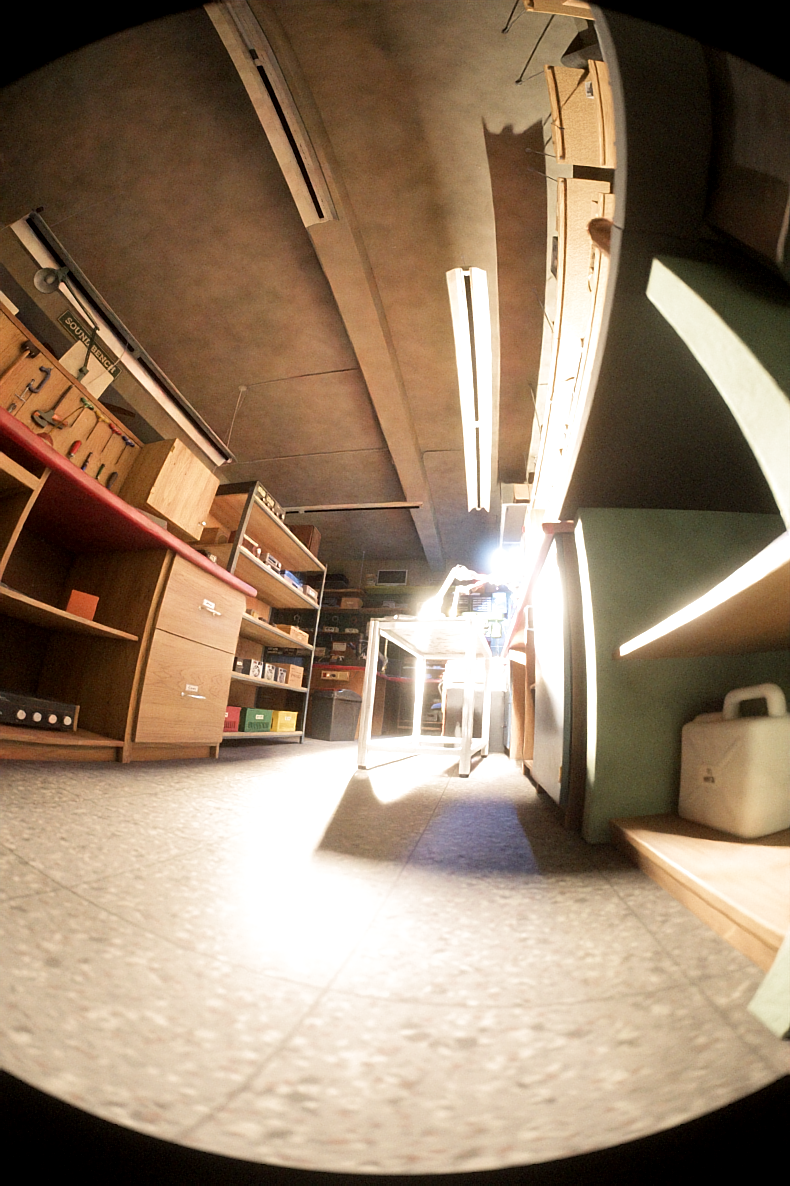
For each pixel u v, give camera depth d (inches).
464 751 62.86
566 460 94.89
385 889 17.06
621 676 28.97
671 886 13.21
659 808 23.88
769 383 8.06
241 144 39.53
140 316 87.78
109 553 53.01
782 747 15.43
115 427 60.48
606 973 7.39
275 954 9.32
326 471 171.88
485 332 72.61
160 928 9.25
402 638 91.59
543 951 9.87
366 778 56.41
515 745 92.31
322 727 126.10
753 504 30.84
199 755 55.79
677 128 4.39
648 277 13.18
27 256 53.53
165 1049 2.54
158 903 11.27
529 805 39.34
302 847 23.01
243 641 107.68
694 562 31.47
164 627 48.99
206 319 92.71
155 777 36.36
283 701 219.19
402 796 44.33
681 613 18.34
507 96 26.70
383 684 190.76
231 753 66.89
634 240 11.46
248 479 179.66
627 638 30.10
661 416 22.94
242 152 41.93
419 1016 6.06
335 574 253.16
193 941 8.99
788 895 6.69
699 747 21.46
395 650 239.86
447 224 64.64
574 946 9.90
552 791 33.59
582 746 31.80
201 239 65.65
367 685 72.01
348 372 116.12
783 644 23.60
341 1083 2.57
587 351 61.57
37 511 40.42
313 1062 3.41
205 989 6.10
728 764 17.85
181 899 12.27
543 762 40.62
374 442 151.08
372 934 11.87
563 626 36.77
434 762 82.73
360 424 141.06
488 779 59.44
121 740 40.43
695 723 23.02
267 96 23.65
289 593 108.01
